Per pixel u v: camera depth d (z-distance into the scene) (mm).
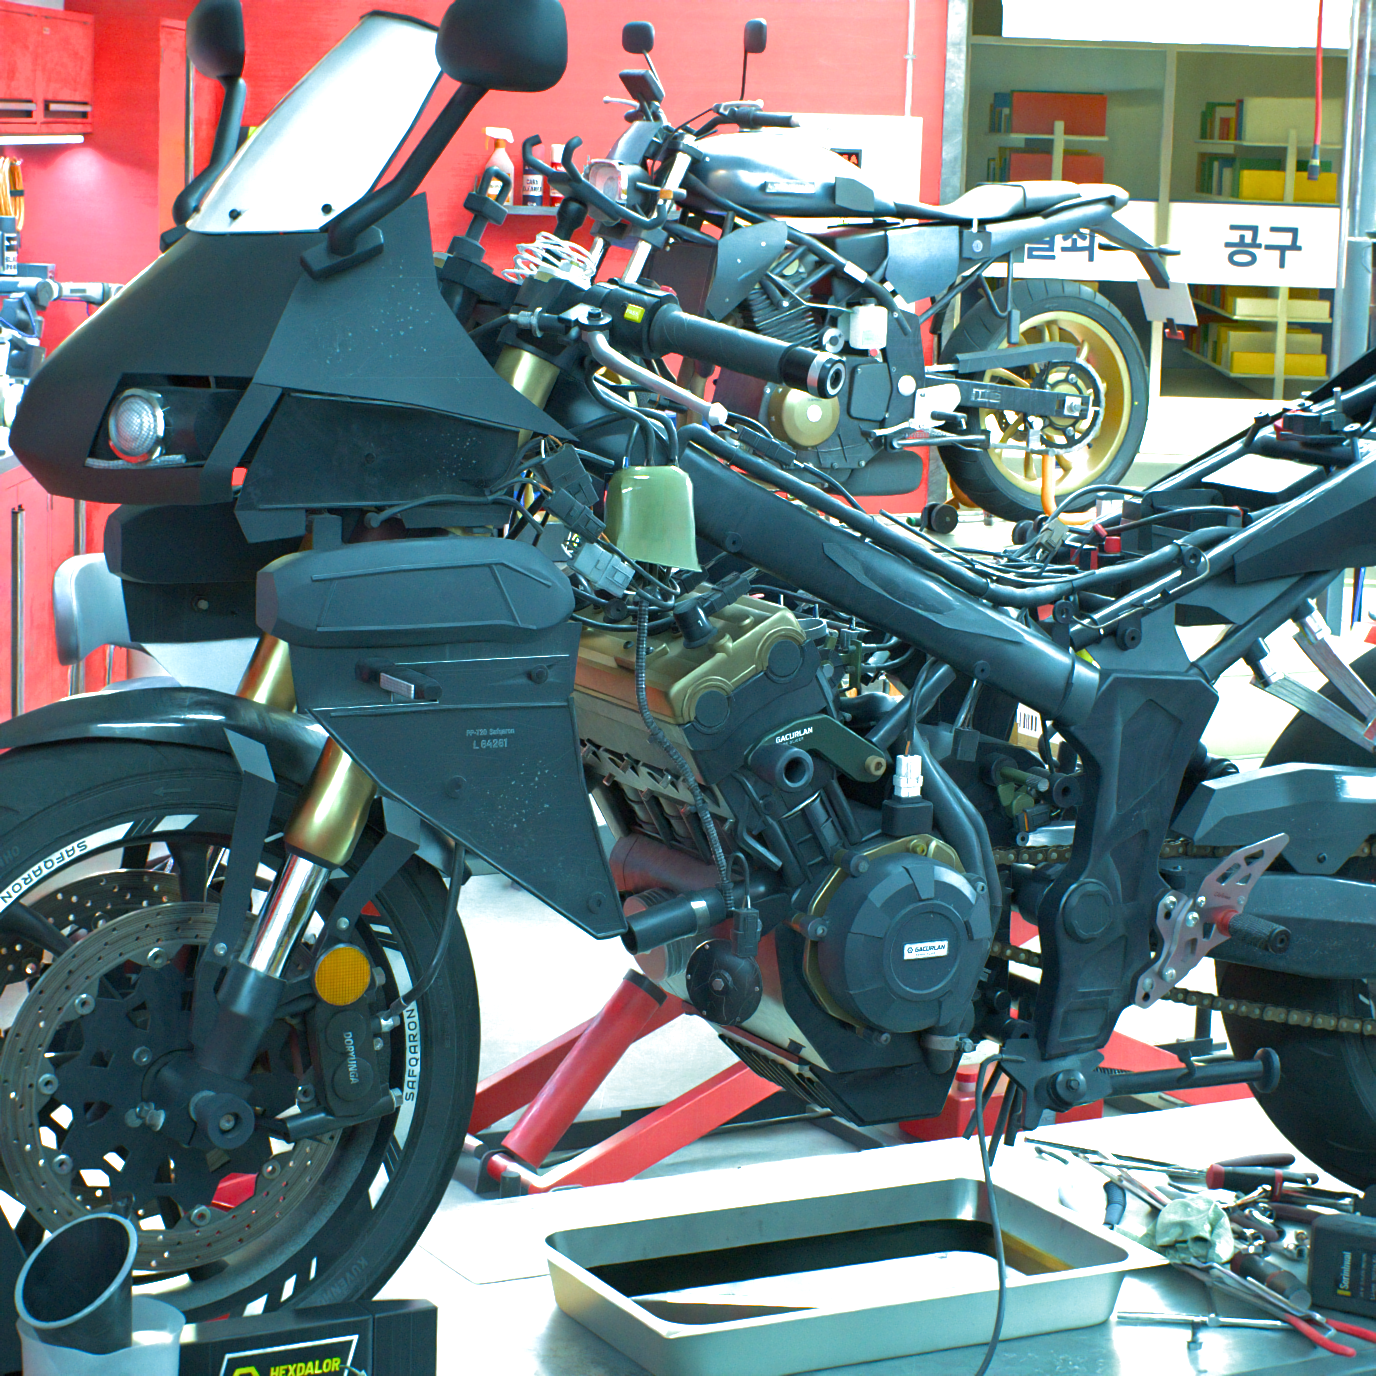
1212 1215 3456
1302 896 3342
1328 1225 3336
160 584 3083
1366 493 3319
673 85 10999
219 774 2877
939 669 3075
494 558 2802
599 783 3275
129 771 2837
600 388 2976
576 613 3174
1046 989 3219
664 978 3190
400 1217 3025
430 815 2826
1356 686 3347
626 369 2729
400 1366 2988
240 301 2759
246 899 2844
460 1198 5728
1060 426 8799
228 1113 2804
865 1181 3711
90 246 10108
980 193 8709
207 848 3033
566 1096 5827
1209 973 7657
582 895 2907
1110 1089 3224
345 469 2788
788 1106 6397
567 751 2877
